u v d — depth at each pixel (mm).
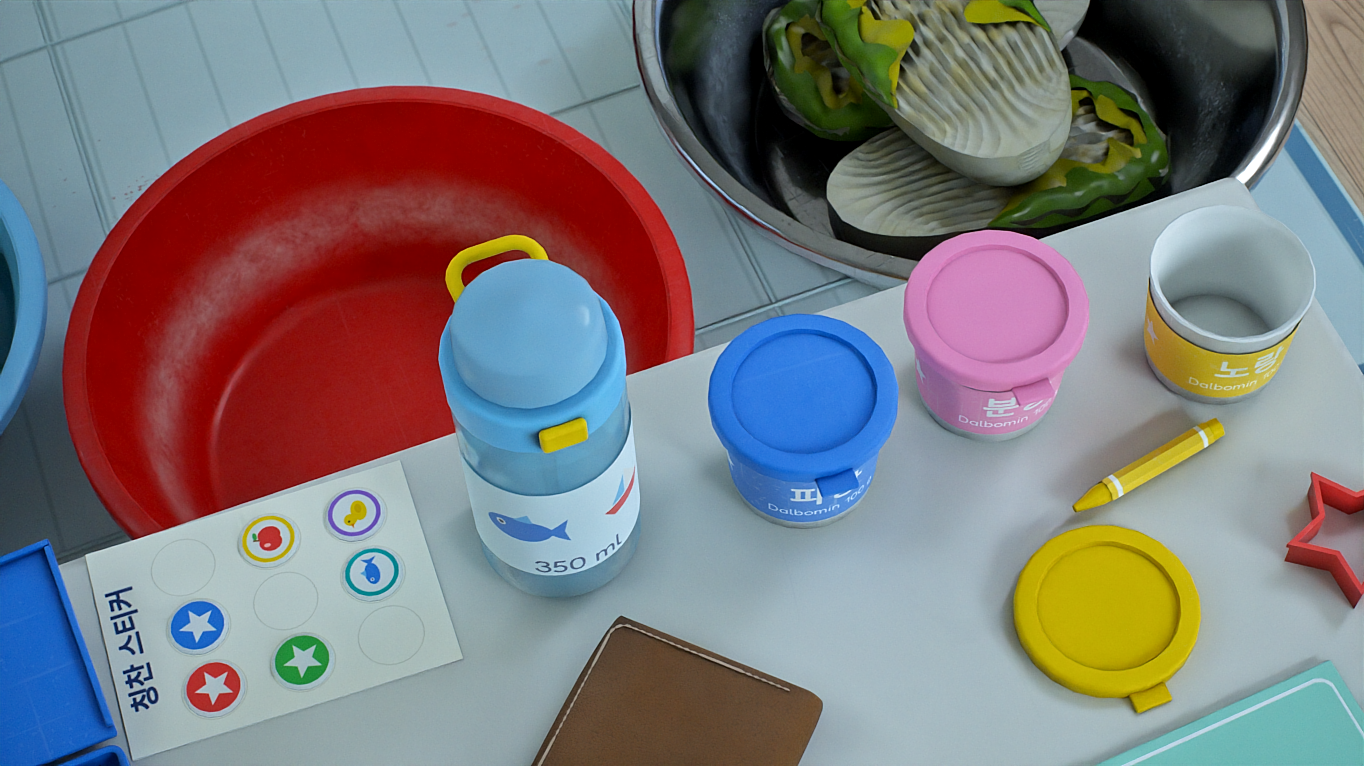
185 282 1586
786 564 993
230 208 1595
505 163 1602
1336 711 946
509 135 1587
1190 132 1682
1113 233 1078
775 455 947
